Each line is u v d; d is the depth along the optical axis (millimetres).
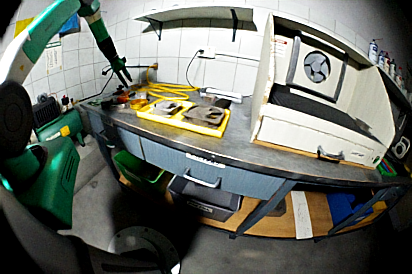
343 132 239
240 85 773
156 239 547
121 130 414
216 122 367
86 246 75
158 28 731
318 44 421
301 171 253
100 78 1140
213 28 653
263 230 580
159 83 881
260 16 539
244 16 511
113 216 617
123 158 774
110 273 70
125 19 738
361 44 329
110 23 783
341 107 501
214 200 774
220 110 451
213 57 719
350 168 248
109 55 410
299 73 530
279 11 485
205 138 341
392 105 312
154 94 602
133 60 908
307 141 289
